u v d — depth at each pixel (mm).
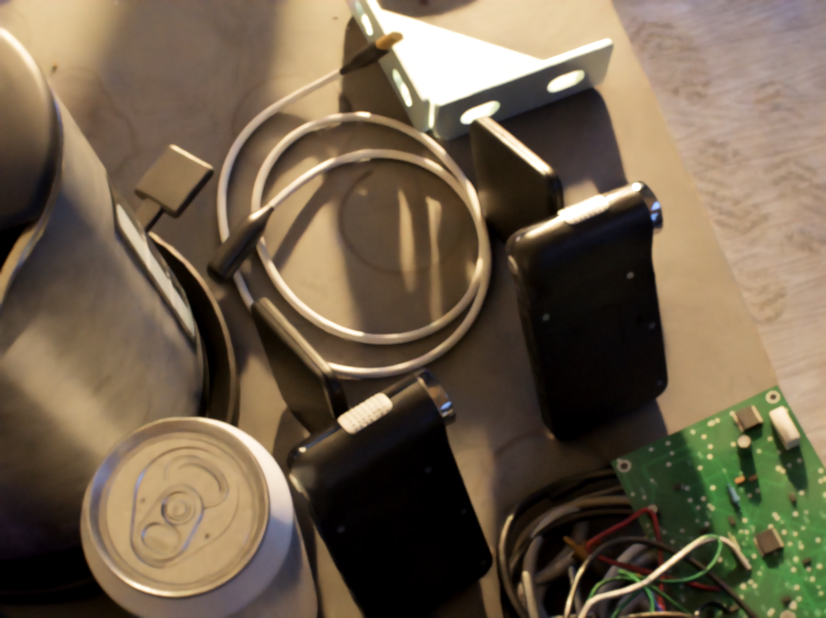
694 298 573
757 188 1639
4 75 352
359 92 614
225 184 586
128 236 415
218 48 623
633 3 1758
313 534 524
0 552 469
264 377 552
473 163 599
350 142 602
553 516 514
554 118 610
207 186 590
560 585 518
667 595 464
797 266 1593
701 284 576
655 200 490
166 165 547
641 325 520
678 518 473
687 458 485
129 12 631
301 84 615
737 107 1690
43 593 488
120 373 421
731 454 481
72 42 623
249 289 569
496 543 503
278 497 370
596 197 492
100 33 625
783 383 1526
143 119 604
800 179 1647
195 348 501
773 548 454
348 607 512
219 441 371
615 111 613
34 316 357
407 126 601
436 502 479
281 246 578
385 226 584
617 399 536
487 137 540
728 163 1653
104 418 425
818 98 1702
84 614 506
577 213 486
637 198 489
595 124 610
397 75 598
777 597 445
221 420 521
